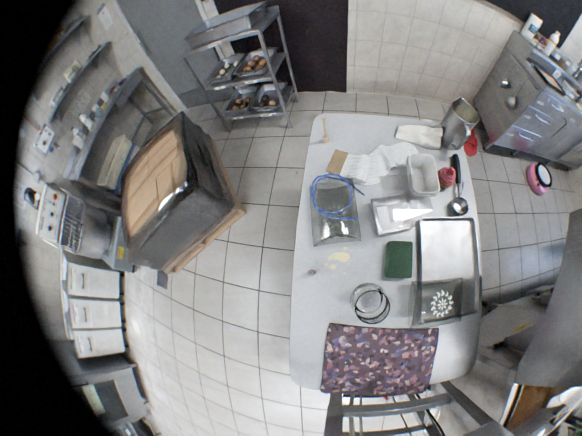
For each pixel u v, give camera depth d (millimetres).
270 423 652
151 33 632
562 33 473
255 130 1519
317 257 477
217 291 1040
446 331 402
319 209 480
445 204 535
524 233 1220
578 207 1317
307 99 1651
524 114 927
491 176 1406
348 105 1623
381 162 568
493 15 708
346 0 846
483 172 1417
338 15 958
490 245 1193
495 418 161
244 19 624
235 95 1376
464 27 896
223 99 1667
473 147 1484
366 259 478
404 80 1505
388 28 1046
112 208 1071
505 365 256
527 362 193
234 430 542
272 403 745
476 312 400
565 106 690
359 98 1661
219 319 966
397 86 1582
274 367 874
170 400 502
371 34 1109
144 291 933
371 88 1634
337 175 510
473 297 432
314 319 419
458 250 483
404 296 443
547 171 1296
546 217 1272
